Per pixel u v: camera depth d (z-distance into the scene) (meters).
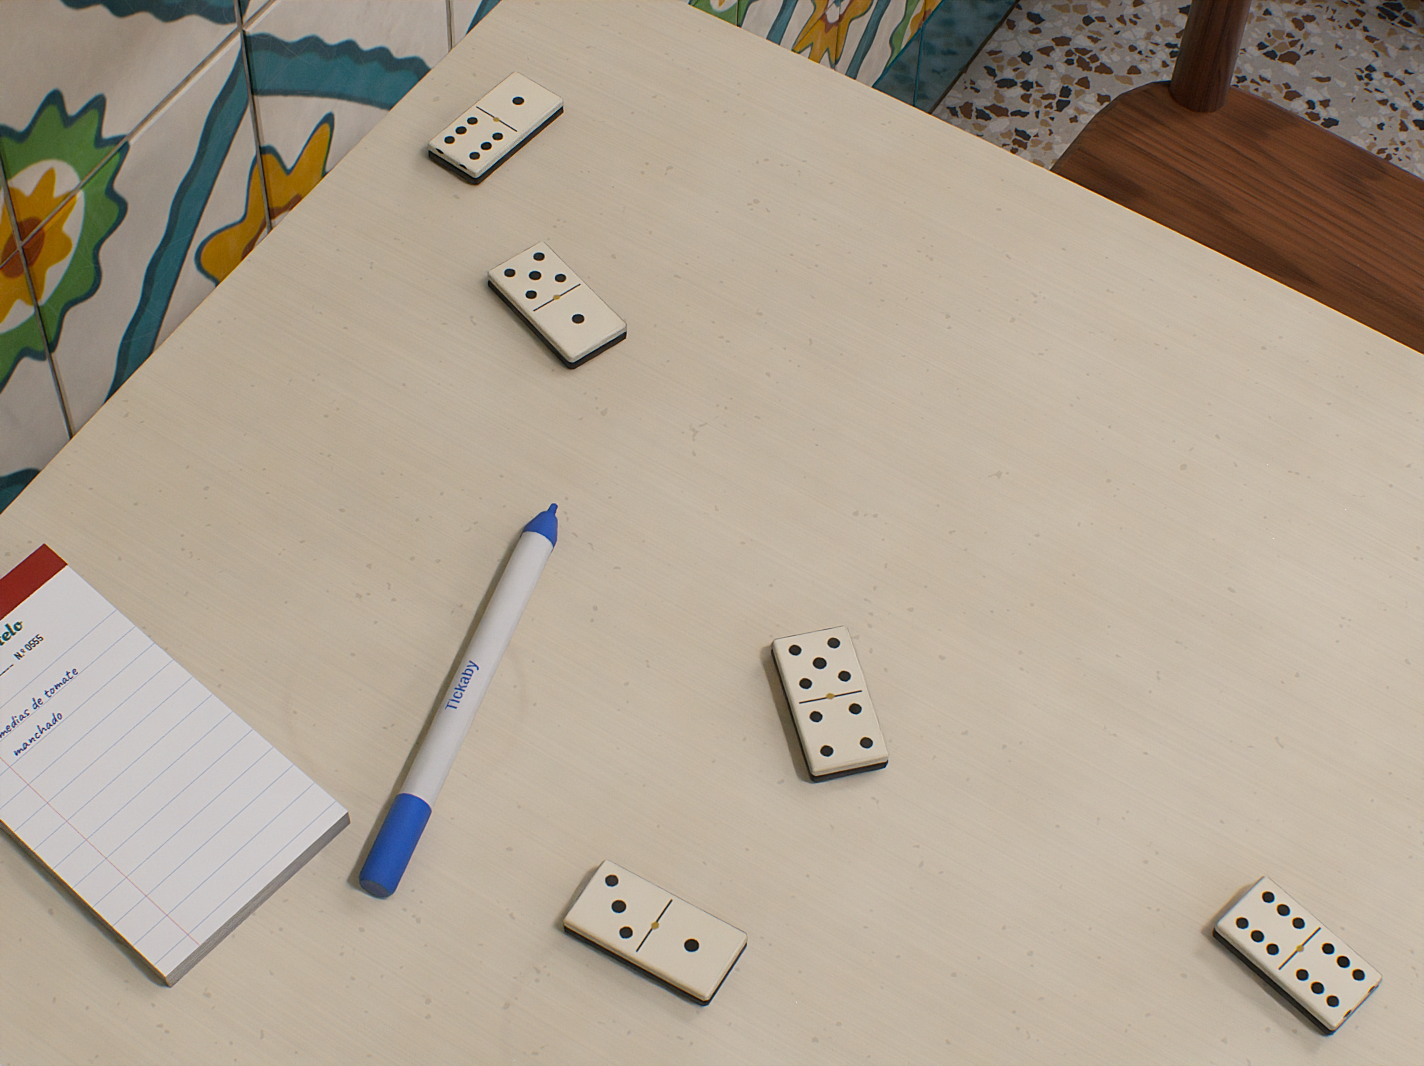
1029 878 0.740
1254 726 0.771
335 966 0.718
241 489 0.814
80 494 0.812
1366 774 0.762
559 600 0.793
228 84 1.033
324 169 1.141
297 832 0.734
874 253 0.879
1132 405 0.843
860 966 0.722
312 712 0.767
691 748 0.763
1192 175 1.302
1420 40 2.019
